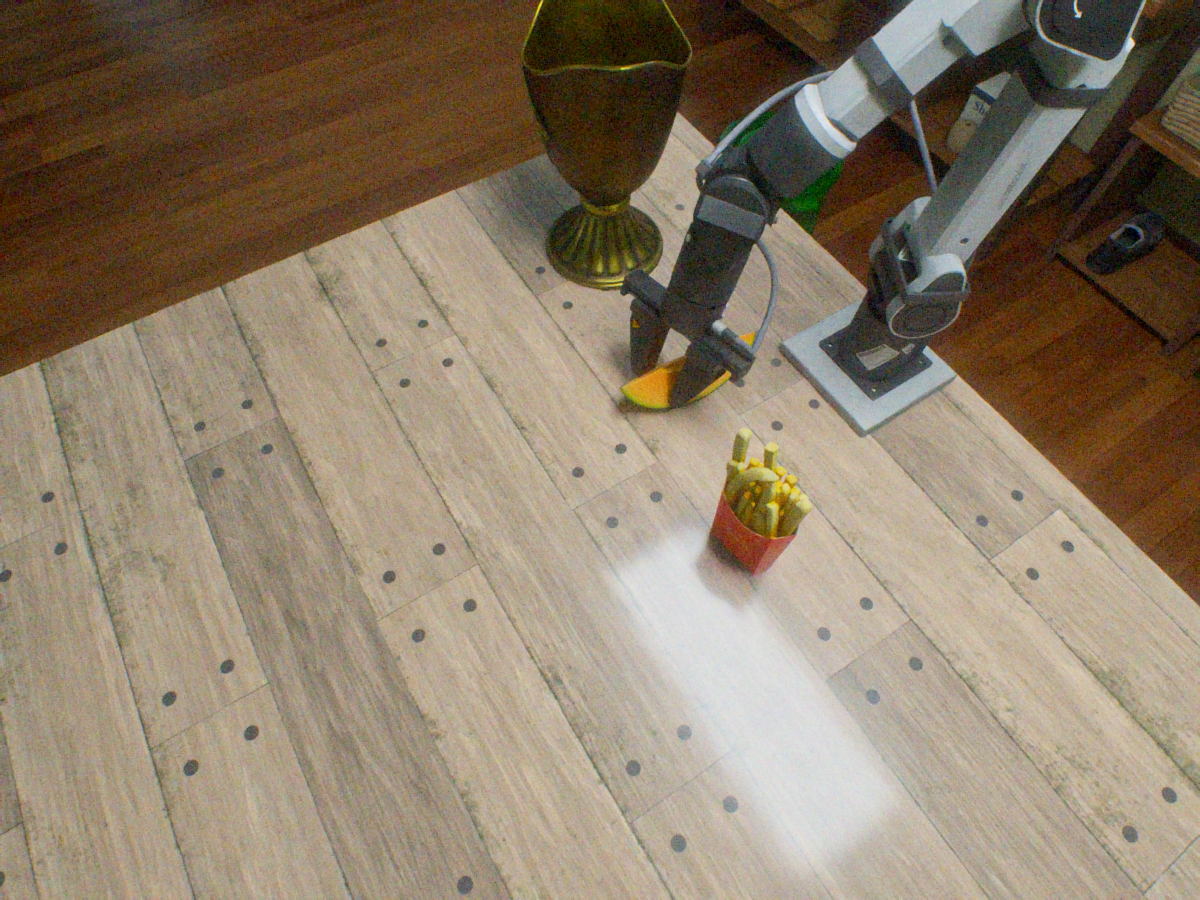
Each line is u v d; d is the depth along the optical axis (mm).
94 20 2572
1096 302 1924
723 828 550
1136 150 1659
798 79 2414
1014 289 1944
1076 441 1701
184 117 2287
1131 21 399
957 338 1856
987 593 647
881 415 726
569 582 649
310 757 573
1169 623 634
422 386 756
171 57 2454
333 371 765
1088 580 654
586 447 720
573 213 848
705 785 566
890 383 741
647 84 593
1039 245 2031
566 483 700
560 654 617
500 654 616
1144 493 1632
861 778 569
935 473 709
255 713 589
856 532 676
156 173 2151
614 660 614
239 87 2368
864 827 551
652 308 675
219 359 772
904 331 650
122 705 591
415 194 2109
